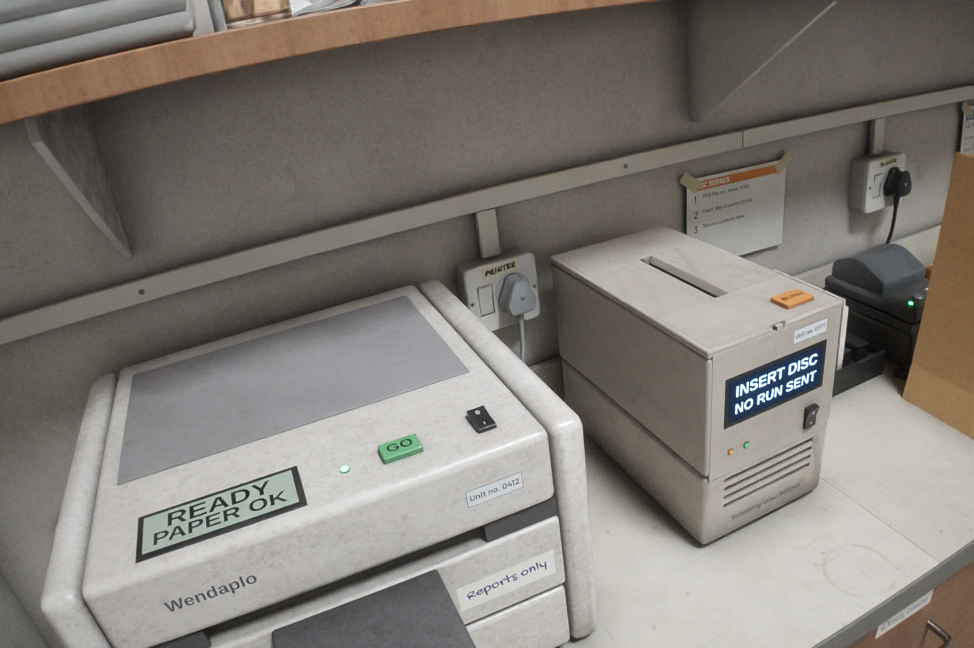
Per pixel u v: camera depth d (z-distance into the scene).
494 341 0.639
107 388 0.656
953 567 0.650
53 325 0.667
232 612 0.452
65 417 0.723
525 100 0.813
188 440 0.547
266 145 0.711
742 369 0.618
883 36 1.009
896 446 0.801
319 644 0.457
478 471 0.491
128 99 0.638
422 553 0.522
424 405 0.555
